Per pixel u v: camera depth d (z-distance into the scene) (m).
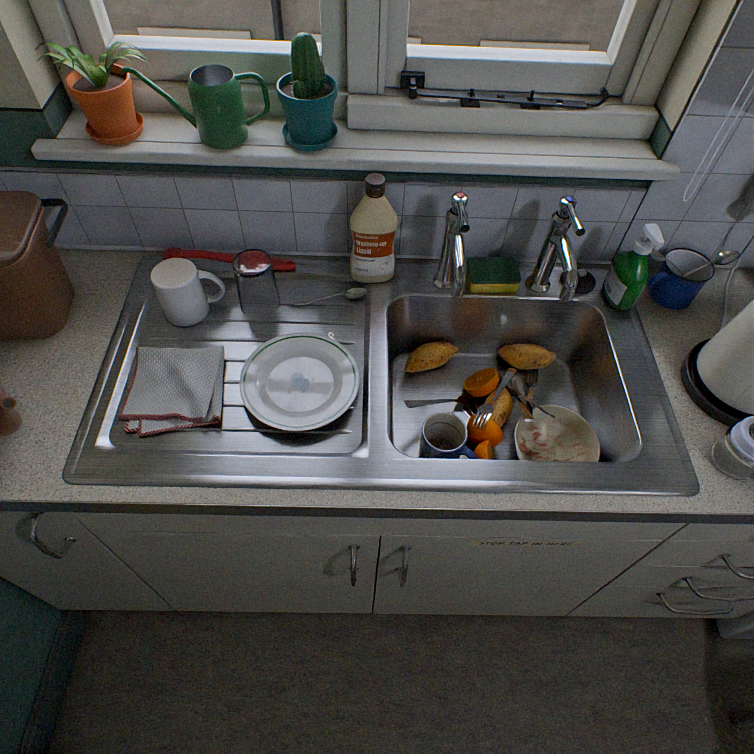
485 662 1.510
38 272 0.879
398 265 1.090
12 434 0.849
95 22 0.865
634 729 1.431
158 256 1.081
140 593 1.281
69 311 0.997
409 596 1.291
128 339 0.961
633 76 0.911
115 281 1.044
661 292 1.036
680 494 0.826
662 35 0.859
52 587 1.243
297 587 1.233
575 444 1.034
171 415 0.873
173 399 0.892
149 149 0.899
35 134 0.906
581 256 1.102
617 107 0.939
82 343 0.956
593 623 1.578
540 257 1.012
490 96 0.921
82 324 0.980
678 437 0.882
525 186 0.972
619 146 0.951
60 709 1.412
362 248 0.993
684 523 0.911
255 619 1.553
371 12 0.835
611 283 1.028
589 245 1.079
